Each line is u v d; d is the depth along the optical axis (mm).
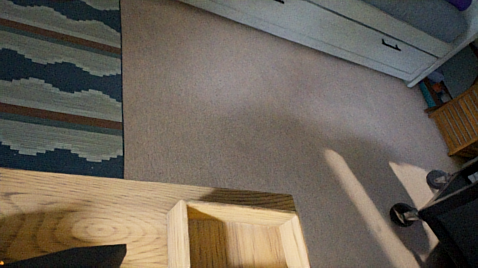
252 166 1549
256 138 1653
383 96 2479
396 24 2203
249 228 432
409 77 2674
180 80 1606
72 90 1305
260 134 1680
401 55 2462
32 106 1199
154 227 382
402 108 2524
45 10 1432
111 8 1620
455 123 2487
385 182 1967
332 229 1588
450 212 1759
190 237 388
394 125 2344
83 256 57
